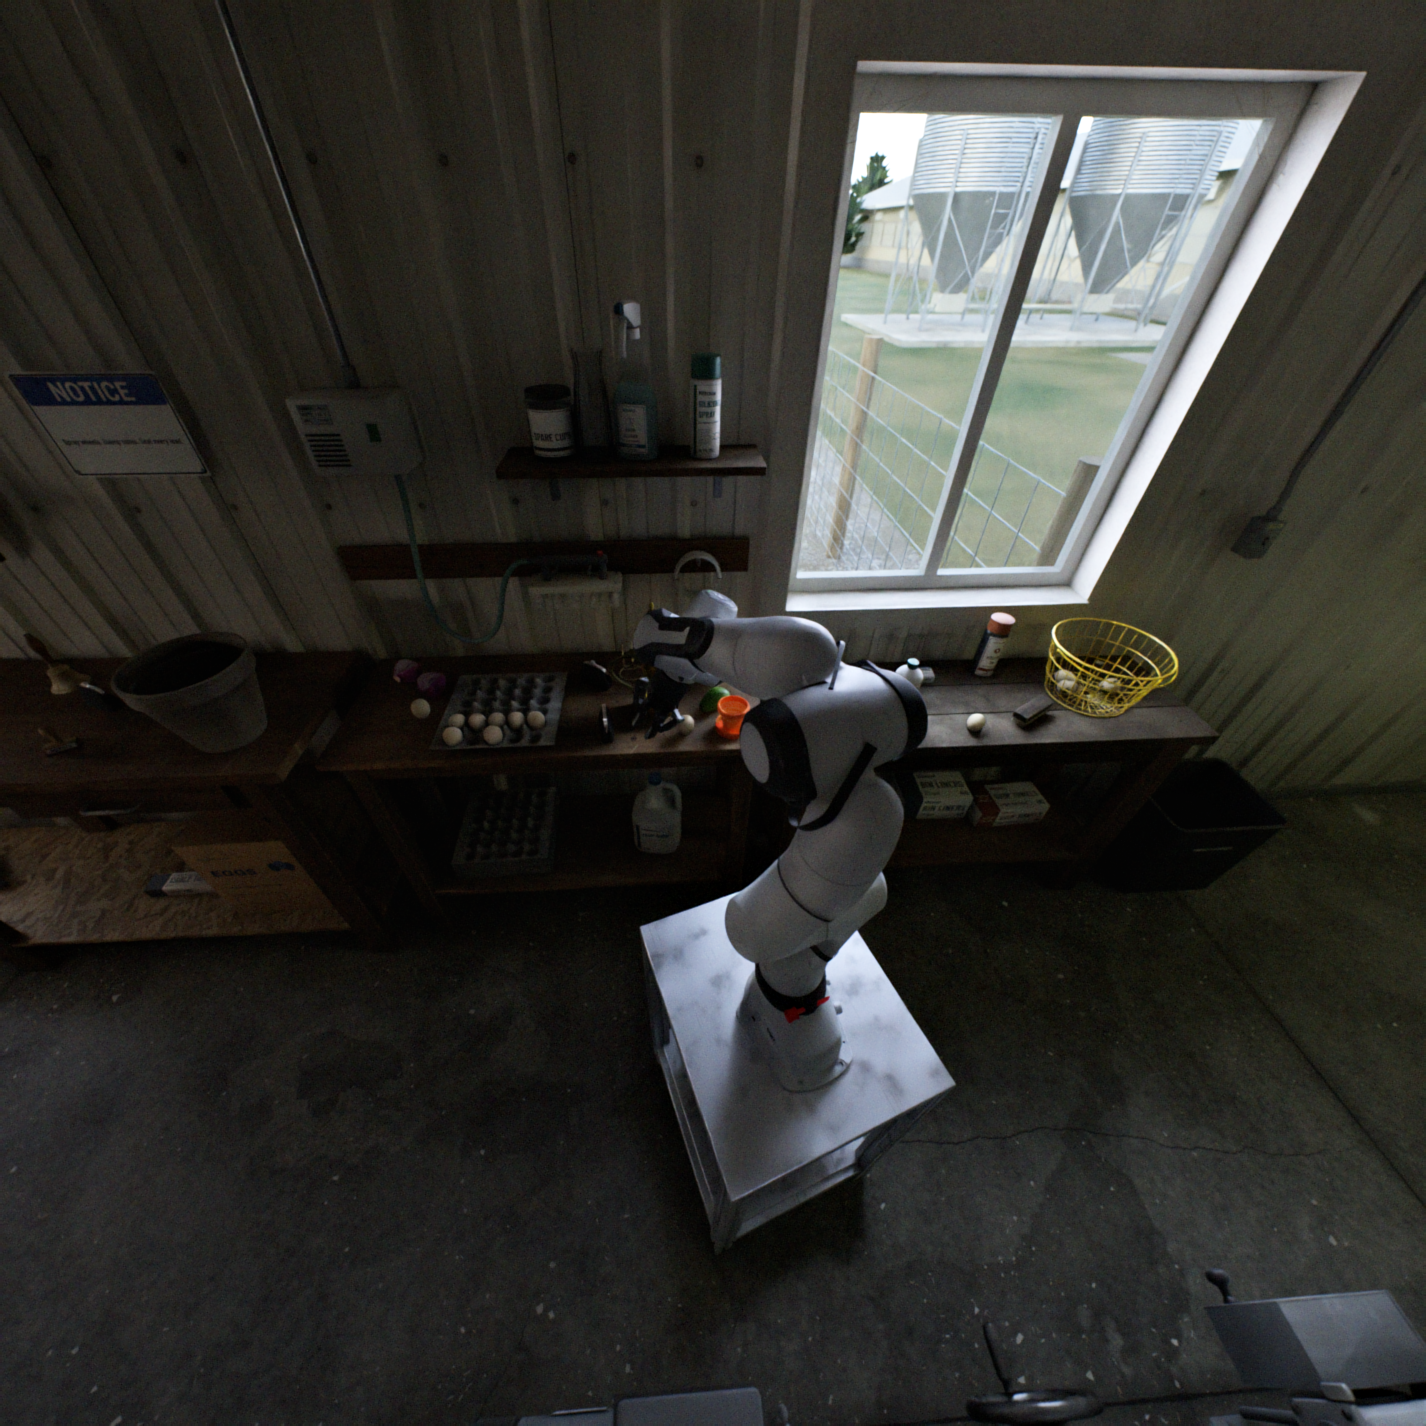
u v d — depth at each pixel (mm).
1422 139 1056
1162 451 1396
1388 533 1595
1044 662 1772
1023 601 1656
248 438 1267
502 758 1341
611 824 1976
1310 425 1386
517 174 1013
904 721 603
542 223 1060
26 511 1338
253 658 1281
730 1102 920
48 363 1156
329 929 1749
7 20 868
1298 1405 594
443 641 1654
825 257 1100
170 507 1358
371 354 1179
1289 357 1288
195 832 1582
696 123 985
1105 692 1636
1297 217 1102
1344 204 1112
